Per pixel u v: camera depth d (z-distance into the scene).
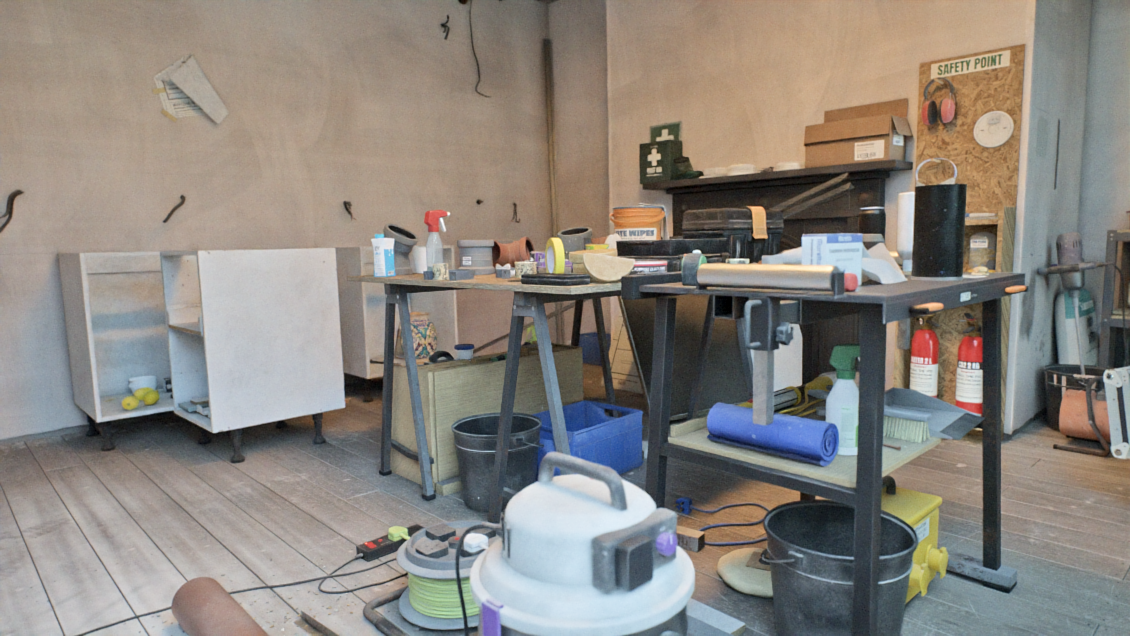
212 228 3.758
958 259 1.466
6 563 1.987
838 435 1.368
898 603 1.379
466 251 2.477
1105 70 3.379
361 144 4.307
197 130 3.673
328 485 2.581
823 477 1.302
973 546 1.971
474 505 2.302
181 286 3.092
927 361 3.017
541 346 1.915
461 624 1.558
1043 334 3.204
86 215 3.367
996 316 1.647
